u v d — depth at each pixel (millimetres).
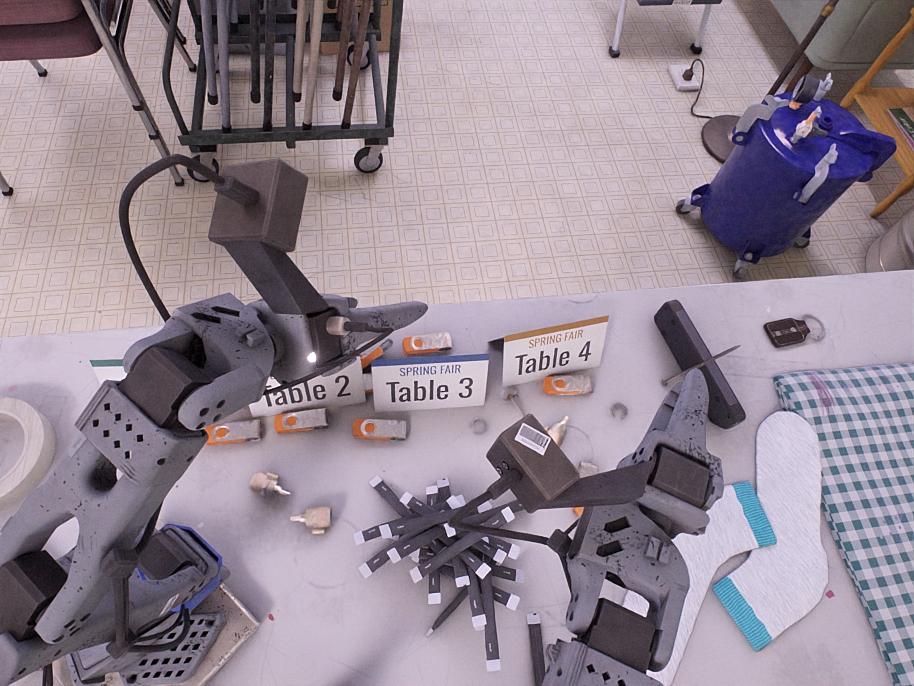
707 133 1923
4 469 554
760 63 2163
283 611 518
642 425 633
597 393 646
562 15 2196
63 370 606
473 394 615
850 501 599
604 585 551
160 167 250
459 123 1871
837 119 1429
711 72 2110
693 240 1722
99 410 275
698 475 314
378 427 596
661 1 1914
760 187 1463
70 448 285
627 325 692
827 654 538
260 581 528
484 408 626
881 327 722
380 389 593
